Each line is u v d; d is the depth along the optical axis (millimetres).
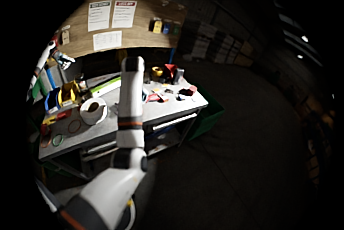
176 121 736
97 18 320
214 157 1453
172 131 1292
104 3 258
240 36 6072
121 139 258
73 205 74
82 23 277
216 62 4793
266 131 2312
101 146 483
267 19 4146
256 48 8333
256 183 1323
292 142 2595
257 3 2888
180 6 522
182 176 1180
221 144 1632
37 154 352
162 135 1221
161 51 3721
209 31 3222
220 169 1356
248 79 4981
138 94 291
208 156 1439
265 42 8025
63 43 271
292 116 4772
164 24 621
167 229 756
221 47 3951
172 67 936
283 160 1847
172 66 926
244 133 1967
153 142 1136
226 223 884
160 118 611
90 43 430
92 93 500
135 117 274
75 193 641
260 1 2505
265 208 1047
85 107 425
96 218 82
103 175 171
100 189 129
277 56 8338
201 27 2905
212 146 1562
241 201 1102
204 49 3957
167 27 643
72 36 294
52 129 320
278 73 9186
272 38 7551
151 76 805
